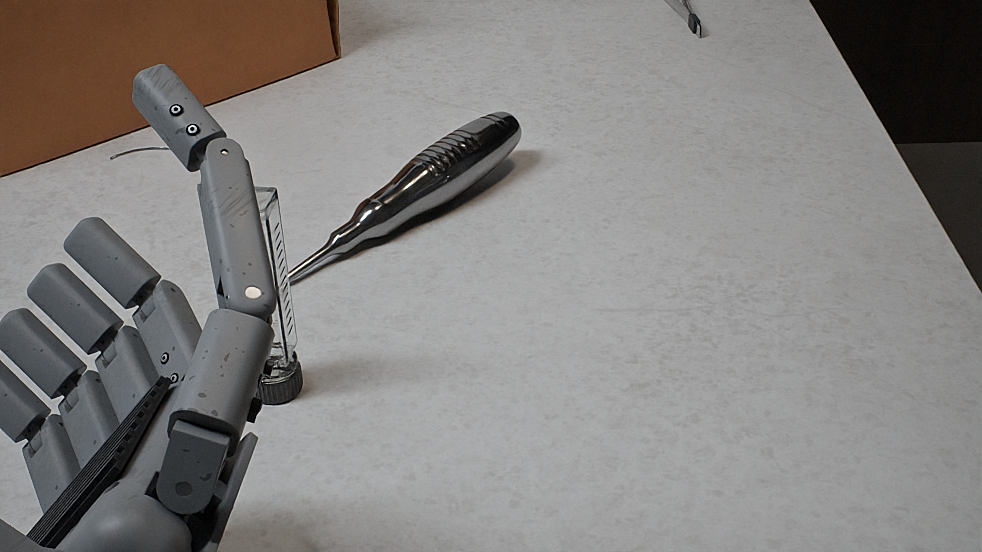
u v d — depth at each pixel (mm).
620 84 793
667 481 509
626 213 672
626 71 808
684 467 515
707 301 606
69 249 423
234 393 320
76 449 417
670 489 505
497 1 904
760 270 626
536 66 818
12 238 669
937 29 1567
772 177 697
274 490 511
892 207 669
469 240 655
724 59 818
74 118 733
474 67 819
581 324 594
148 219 680
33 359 430
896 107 1622
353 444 532
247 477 517
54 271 426
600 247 646
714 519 491
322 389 561
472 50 840
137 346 424
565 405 548
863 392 549
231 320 330
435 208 671
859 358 568
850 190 684
